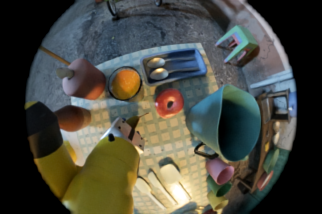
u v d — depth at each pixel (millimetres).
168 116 286
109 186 67
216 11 943
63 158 65
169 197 282
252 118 142
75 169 84
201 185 297
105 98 299
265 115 594
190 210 288
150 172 285
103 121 295
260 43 563
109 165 93
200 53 292
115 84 201
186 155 301
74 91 186
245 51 835
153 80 303
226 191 212
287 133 395
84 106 294
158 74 303
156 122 302
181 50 290
